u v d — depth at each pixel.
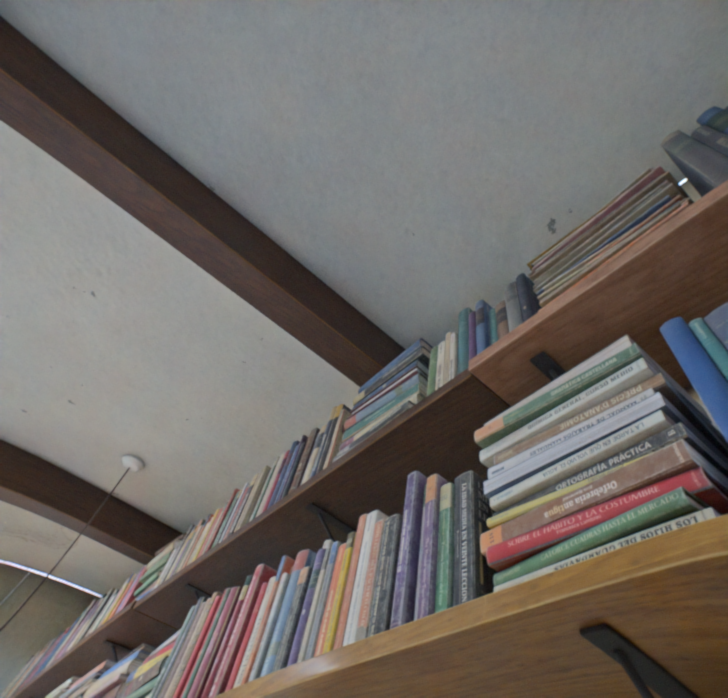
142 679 1.087
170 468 1.928
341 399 1.560
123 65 1.052
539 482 0.532
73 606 2.667
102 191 1.066
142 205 1.072
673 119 0.960
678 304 0.613
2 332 1.600
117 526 2.051
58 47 1.059
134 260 1.352
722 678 0.400
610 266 0.609
